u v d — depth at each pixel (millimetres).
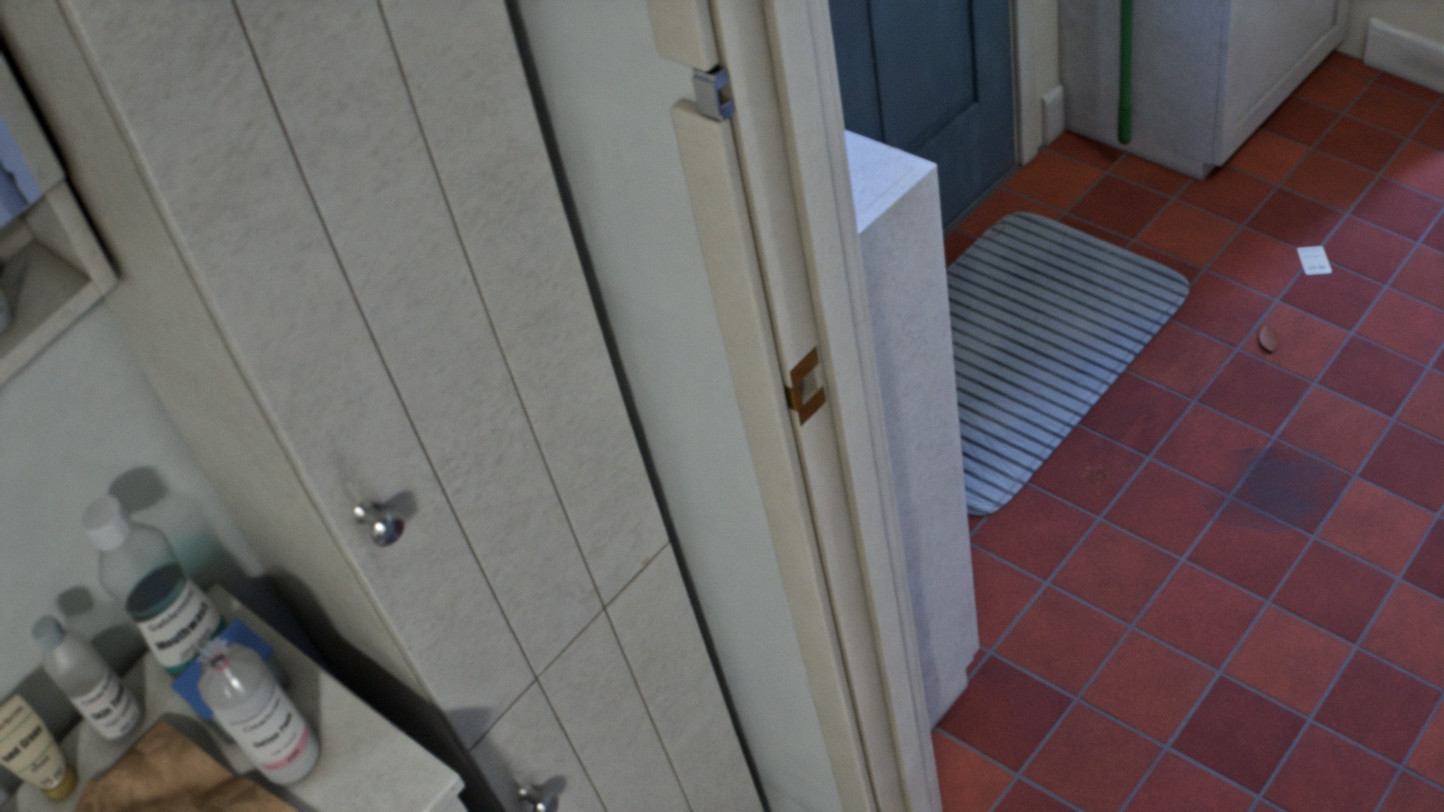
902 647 1664
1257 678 2282
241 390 1021
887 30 2429
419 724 1462
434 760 1247
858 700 1658
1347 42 3231
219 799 1209
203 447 1231
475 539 1287
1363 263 2825
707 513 1537
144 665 1313
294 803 1223
